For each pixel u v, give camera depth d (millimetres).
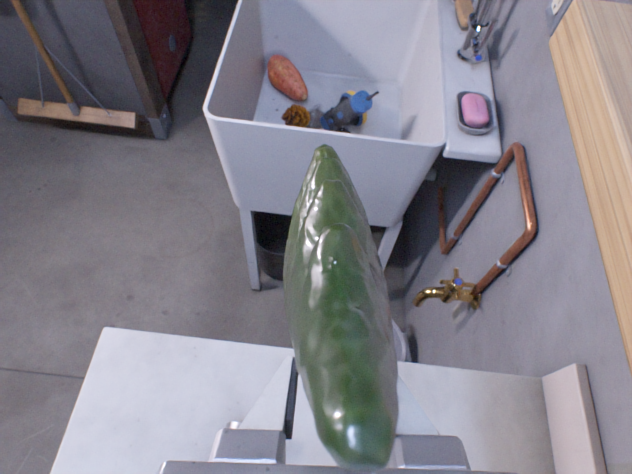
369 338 77
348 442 56
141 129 1787
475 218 972
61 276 1570
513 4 901
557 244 626
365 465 56
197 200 1773
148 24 1658
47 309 1507
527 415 572
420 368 592
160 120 1830
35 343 1448
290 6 1217
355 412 58
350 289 97
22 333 1461
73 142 1873
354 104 1043
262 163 954
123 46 1521
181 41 2018
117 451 517
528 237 687
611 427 474
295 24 1259
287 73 1265
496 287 816
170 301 1553
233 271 1629
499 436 556
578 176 594
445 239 1183
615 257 121
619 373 472
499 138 874
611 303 498
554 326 608
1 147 1832
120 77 1646
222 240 1690
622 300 116
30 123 1907
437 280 1213
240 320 1537
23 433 1315
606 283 511
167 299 1556
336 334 78
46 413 1346
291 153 912
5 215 1675
